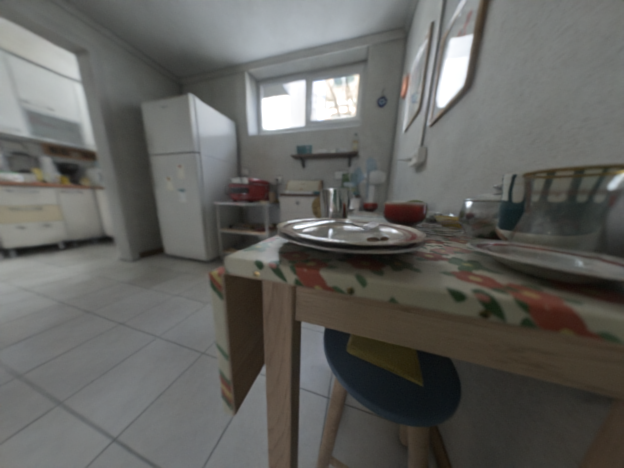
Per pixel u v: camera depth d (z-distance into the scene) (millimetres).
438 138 736
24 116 2089
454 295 116
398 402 295
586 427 220
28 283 1465
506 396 331
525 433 291
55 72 2285
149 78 2053
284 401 227
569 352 137
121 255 2024
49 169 2335
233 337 202
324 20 1526
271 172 2267
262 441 556
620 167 114
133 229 1972
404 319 170
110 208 1906
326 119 2150
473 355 158
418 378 330
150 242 2211
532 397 286
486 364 156
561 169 130
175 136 1757
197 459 514
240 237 2530
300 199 1831
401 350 386
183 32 1678
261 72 2154
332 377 764
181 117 1690
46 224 2149
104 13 1524
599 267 145
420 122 997
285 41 1741
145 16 1539
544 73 313
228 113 2280
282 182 2250
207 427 586
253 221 2500
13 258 1990
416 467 327
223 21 1562
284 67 2060
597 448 164
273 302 200
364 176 1364
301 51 1843
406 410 285
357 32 1625
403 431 543
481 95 482
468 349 158
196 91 2353
